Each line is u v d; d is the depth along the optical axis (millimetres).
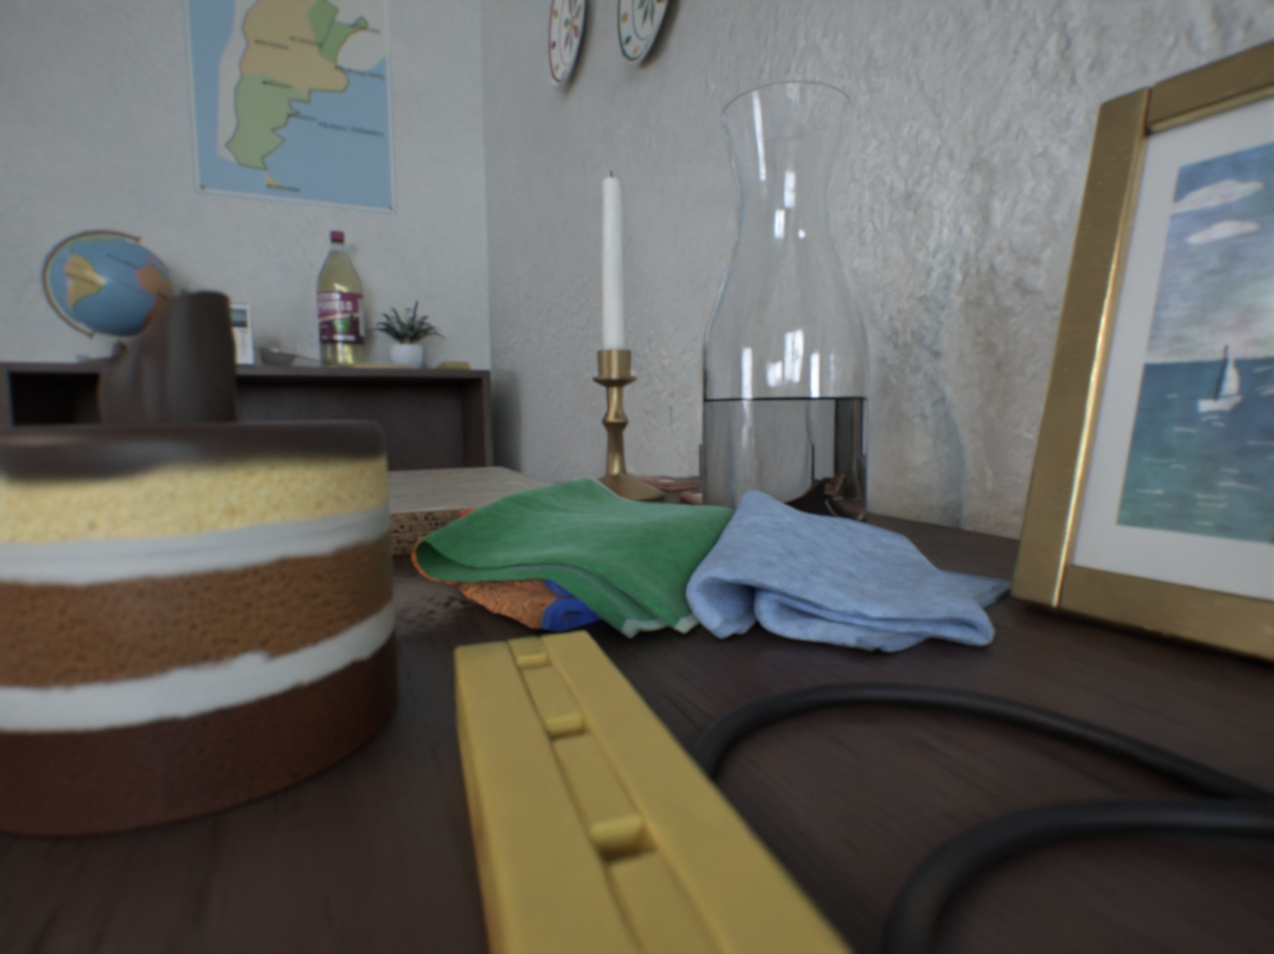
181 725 123
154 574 120
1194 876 108
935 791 132
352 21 1640
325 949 95
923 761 144
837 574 243
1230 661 198
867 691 170
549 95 1247
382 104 1681
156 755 122
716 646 216
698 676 191
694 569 264
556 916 74
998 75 414
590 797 98
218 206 1552
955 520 457
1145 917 99
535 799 97
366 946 95
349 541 147
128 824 122
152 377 148
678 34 784
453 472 607
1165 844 116
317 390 1629
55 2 1406
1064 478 246
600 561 240
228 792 128
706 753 138
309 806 130
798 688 169
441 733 159
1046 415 256
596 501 347
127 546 118
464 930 98
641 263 906
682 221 795
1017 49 402
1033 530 251
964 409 447
